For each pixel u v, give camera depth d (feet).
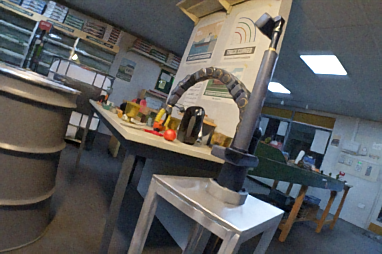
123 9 11.308
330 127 16.692
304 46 8.706
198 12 7.222
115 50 14.142
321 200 15.486
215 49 6.123
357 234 10.407
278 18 2.344
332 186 8.073
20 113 2.462
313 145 17.779
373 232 11.707
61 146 3.411
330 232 9.591
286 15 4.602
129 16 12.159
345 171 14.518
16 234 2.706
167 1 9.128
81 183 6.381
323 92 13.141
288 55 10.284
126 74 16.247
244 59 4.985
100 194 6.216
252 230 2.021
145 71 16.994
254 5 5.197
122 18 12.783
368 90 9.667
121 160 10.876
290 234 8.021
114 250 3.919
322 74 10.625
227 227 1.877
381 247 9.092
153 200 2.572
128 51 15.940
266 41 4.541
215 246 5.536
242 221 2.026
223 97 5.241
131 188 7.708
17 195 2.632
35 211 2.998
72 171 6.970
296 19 7.054
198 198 2.320
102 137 14.653
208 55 6.330
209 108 5.585
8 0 9.981
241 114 2.742
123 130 2.739
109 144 12.226
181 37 13.246
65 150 8.777
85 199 5.511
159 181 2.536
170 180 2.641
